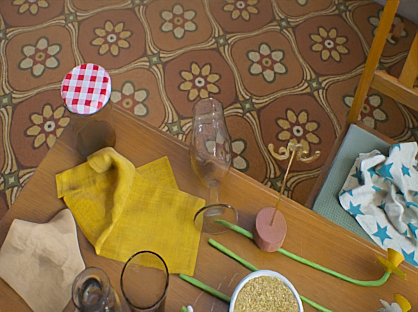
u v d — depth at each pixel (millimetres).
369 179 1196
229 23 2173
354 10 2254
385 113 1941
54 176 832
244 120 1892
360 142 1262
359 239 821
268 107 1931
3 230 776
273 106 1935
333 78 2027
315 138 1861
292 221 807
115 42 2081
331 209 1155
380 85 1224
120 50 2058
